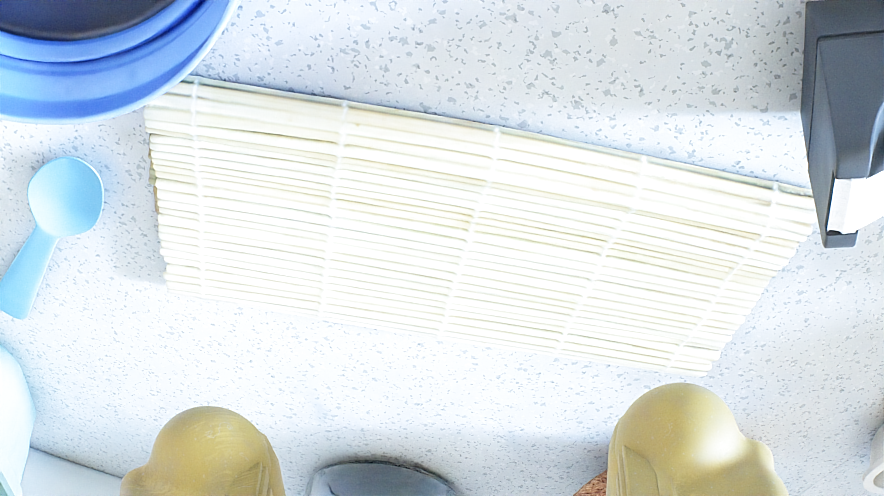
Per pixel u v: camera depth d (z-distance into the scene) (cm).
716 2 22.9
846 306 32.3
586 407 40.2
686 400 14.5
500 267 31.8
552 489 47.6
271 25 25.6
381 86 27.0
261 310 37.2
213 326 38.7
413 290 33.4
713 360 34.3
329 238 31.8
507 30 24.8
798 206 27.4
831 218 20.0
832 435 40.4
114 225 34.0
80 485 53.9
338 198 30.2
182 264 33.8
